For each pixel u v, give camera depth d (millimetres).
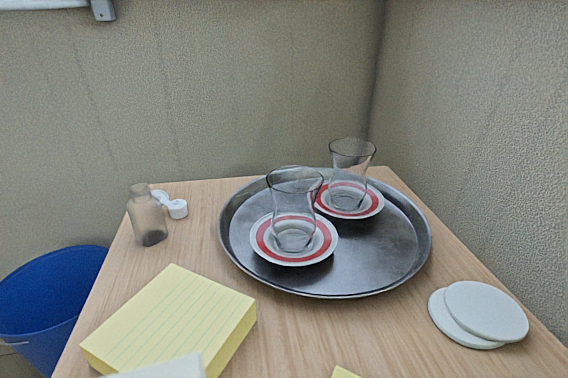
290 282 339
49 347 726
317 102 851
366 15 759
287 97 831
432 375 259
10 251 929
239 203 462
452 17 537
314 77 816
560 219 386
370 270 354
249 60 769
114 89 752
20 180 827
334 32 767
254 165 917
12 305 824
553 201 392
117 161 843
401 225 424
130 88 756
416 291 332
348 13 751
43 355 740
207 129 840
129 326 264
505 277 474
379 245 390
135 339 254
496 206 479
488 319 291
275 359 270
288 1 717
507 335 278
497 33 451
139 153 842
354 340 285
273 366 265
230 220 430
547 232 403
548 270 407
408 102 693
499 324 287
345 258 371
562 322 396
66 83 729
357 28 771
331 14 746
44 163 814
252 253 378
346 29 768
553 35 376
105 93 753
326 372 260
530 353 275
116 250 386
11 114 744
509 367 265
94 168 843
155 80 757
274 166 930
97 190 876
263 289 335
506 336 277
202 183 525
